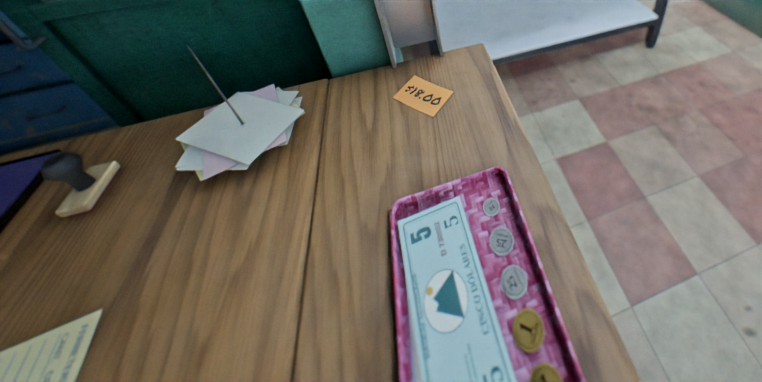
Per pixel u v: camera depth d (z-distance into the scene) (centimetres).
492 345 26.6
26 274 32.9
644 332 96.0
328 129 45.6
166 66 72.9
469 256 31.8
